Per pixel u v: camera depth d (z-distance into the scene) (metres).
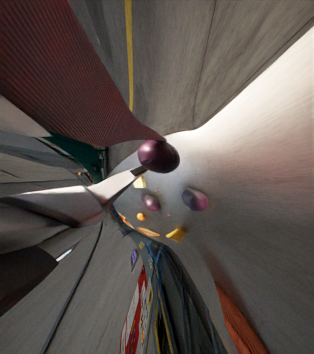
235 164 0.114
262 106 0.099
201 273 0.315
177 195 0.250
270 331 0.218
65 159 2.369
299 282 0.150
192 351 2.239
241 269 0.193
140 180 0.312
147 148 0.075
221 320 0.326
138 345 2.479
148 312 2.276
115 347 2.608
